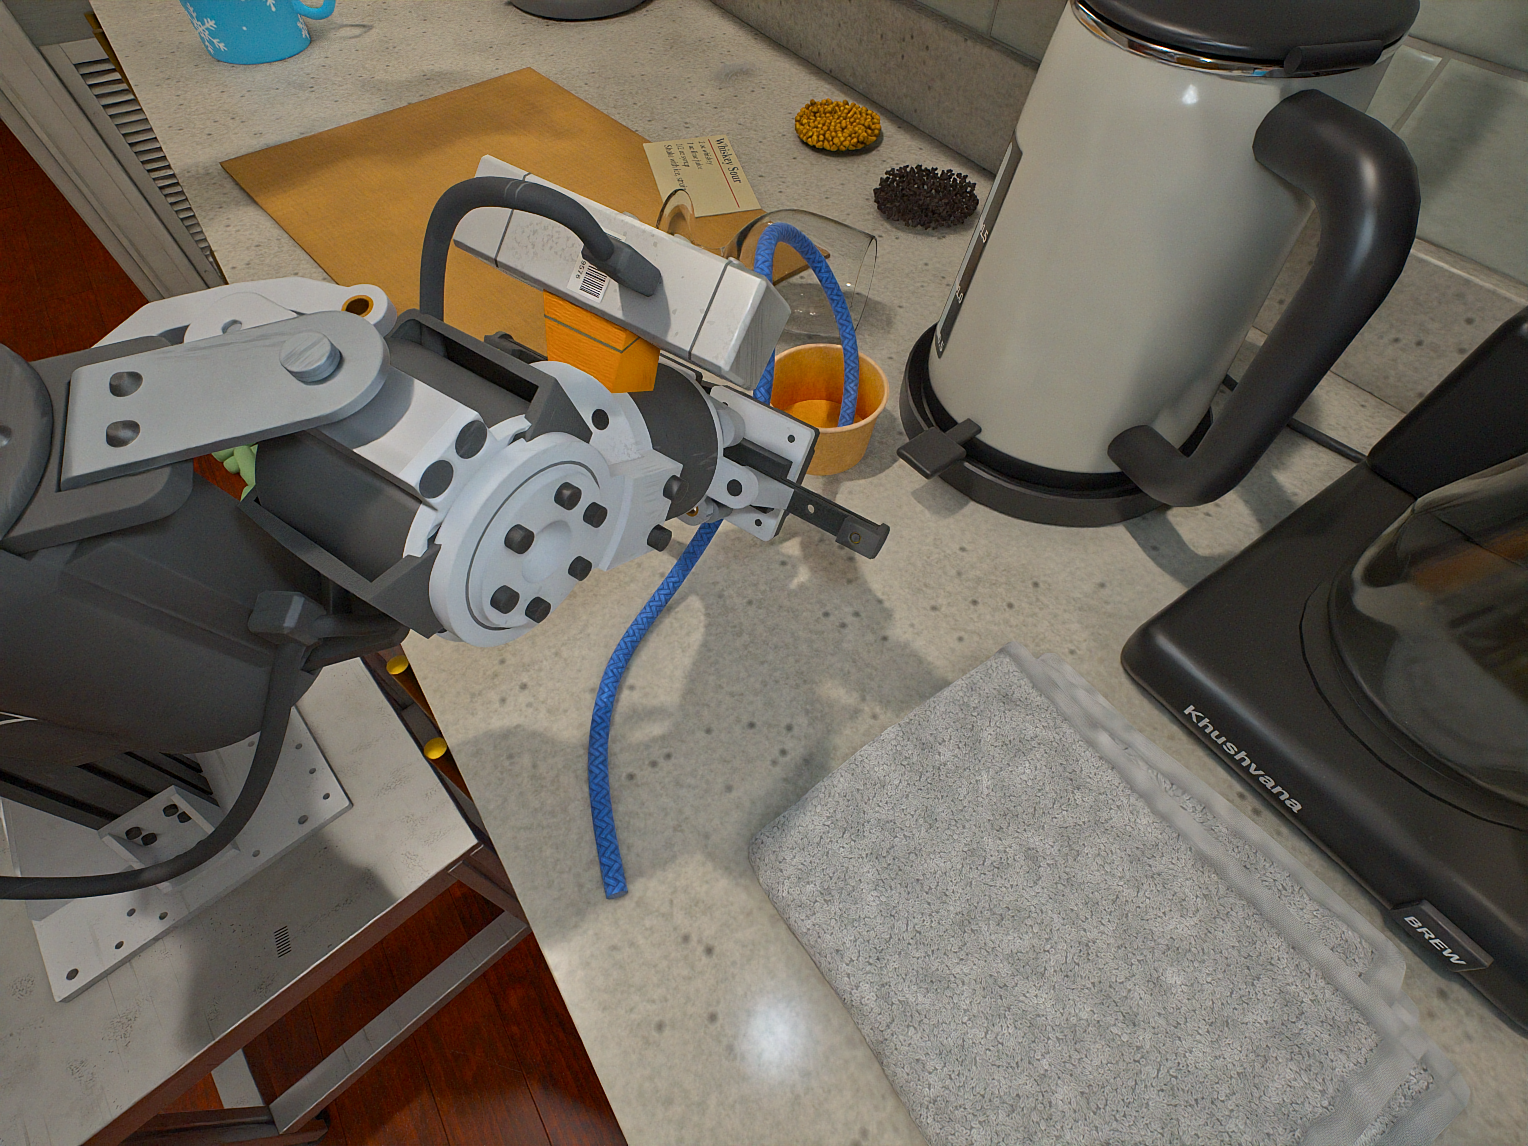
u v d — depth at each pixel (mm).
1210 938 276
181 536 151
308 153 622
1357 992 267
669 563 390
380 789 747
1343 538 352
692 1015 272
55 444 130
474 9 814
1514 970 257
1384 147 230
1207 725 316
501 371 177
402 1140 964
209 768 748
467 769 324
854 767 303
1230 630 322
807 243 381
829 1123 255
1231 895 285
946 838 295
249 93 690
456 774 390
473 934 1099
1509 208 392
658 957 283
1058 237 315
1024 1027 259
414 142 636
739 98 704
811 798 299
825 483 424
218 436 126
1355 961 276
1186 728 340
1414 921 274
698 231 565
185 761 724
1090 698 335
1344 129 238
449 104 677
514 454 145
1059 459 383
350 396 128
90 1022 633
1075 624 371
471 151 629
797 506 257
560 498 154
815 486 423
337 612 198
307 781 741
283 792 734
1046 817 300
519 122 660
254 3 694
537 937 287
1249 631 322
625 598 377
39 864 628
